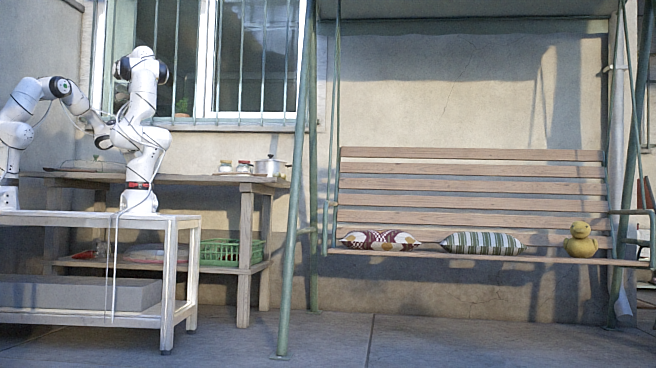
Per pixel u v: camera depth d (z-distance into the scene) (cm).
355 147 274.2
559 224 249.8
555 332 267.7
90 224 209.1
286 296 214.2
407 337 247.6
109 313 209.5
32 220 209.9
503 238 221.1
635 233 287.5
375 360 207.9
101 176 264.8
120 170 292.7
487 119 300.7
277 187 314.1
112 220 208.9
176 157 323.1
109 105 324.7
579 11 289.4
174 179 259.8
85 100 264.9
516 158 262.5
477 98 302.0
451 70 304.7
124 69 230.8
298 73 318.2
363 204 264.0
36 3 292.9
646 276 452.6
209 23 327.1
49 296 215.2
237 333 245.0
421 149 269.7
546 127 296.3
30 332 235.1
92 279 231.7
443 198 260.2
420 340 242.5
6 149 223.8
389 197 263.6
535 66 298.9
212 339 232.5
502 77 300.9
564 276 290.9
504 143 298.8
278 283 311.0
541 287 292.2
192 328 240.3
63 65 318.2
